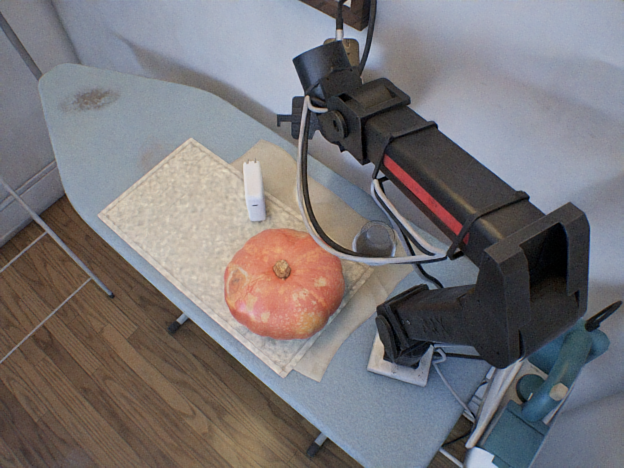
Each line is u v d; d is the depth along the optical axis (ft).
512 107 1.981
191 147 3.034
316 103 1.731
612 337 2.567
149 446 4.724
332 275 2.281
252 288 2.208
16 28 4.537
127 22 3.836
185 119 3.172
